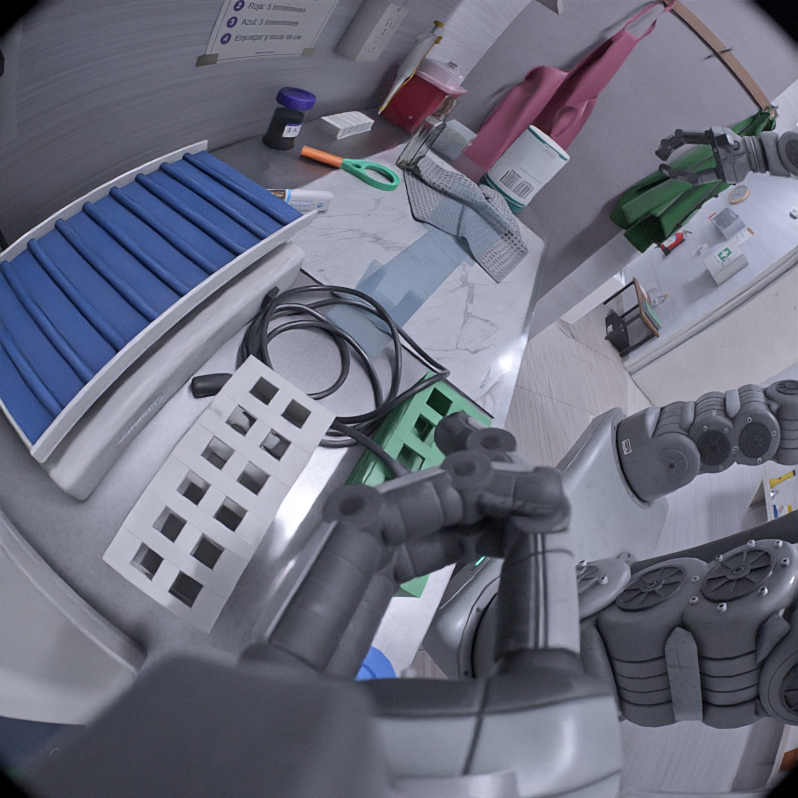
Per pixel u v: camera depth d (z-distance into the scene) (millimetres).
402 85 517
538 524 97
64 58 91
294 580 82
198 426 188
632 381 2785
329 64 403
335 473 281
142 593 177
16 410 114
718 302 1981
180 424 237
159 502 161
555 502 97
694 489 1516
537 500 97
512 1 547
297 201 360
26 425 116
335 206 412
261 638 69
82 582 157
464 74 884
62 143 161
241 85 309
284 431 212
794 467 956
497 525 115
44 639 70
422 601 267
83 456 155
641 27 498
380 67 518
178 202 204
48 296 141
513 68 830
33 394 122
